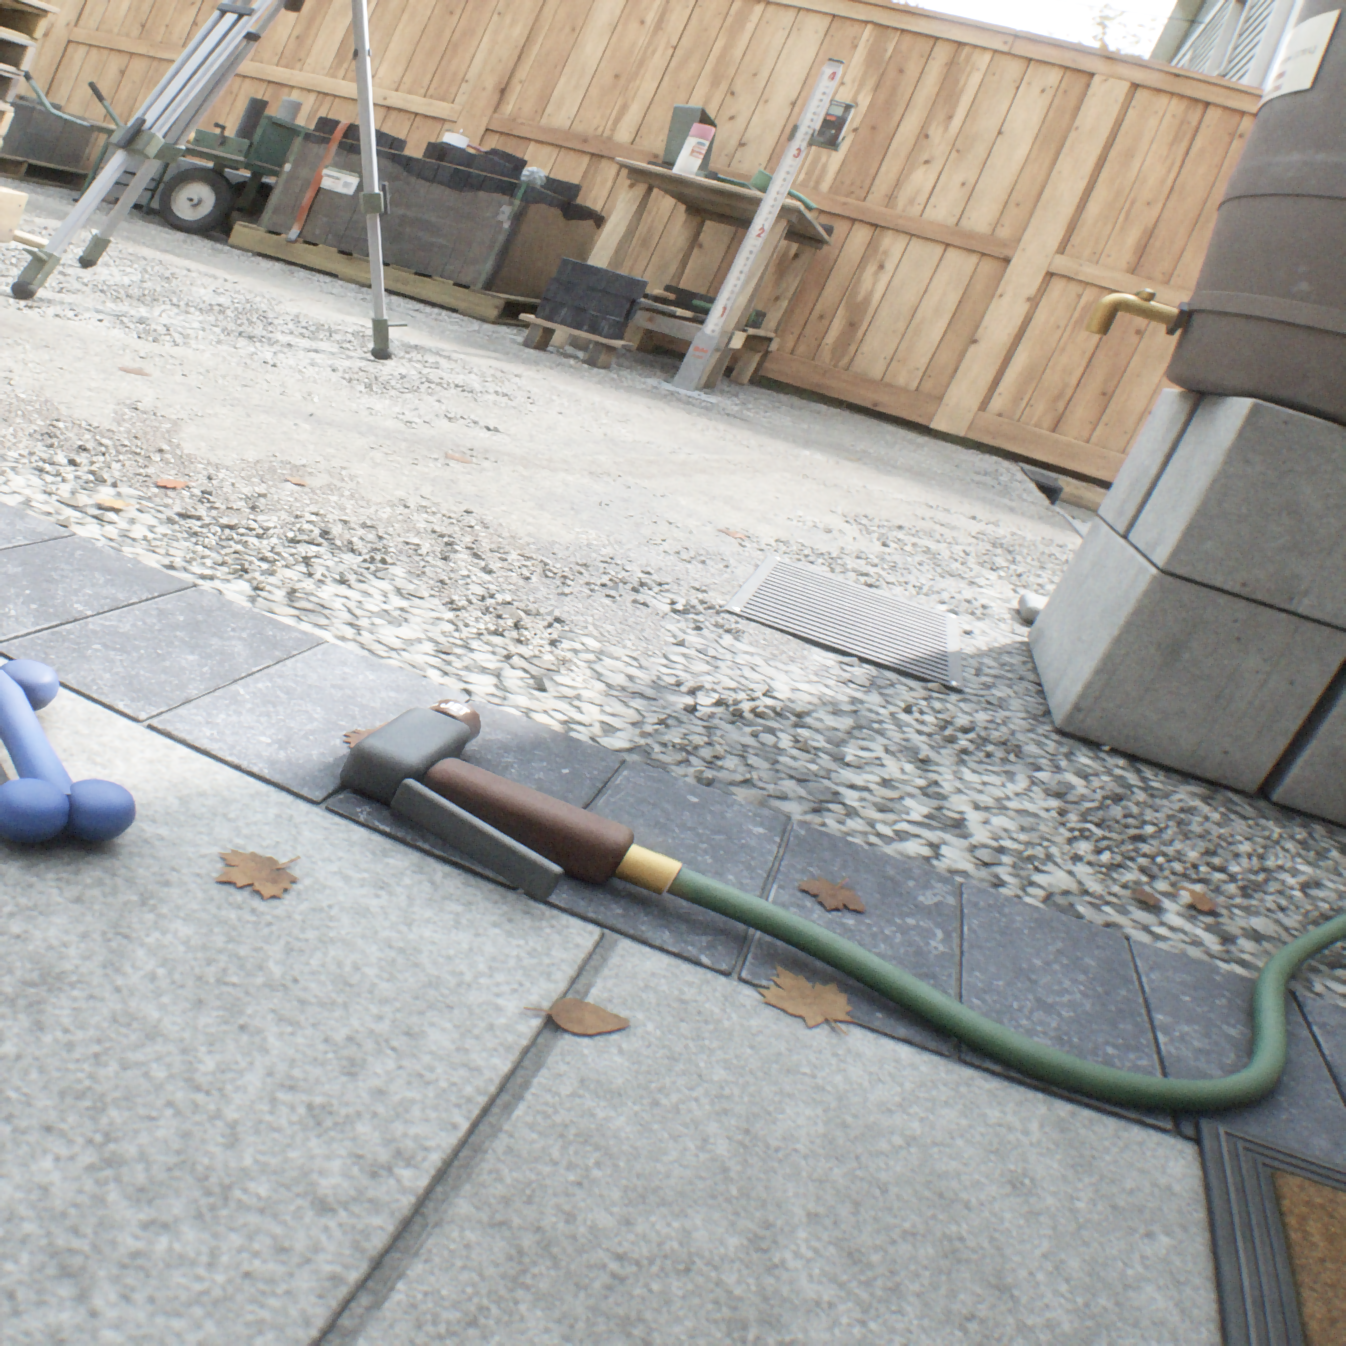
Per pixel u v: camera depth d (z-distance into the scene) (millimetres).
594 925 515
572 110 5189
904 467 3062
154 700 629
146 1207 287
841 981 503
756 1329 283
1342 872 791
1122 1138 410
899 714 950
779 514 1790
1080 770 909
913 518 2135
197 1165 309
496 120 5303
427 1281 282
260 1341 248
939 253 4654
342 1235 294
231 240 4577
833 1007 477
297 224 4477
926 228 4652
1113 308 1131
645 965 485
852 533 1785
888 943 549
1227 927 650
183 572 853
